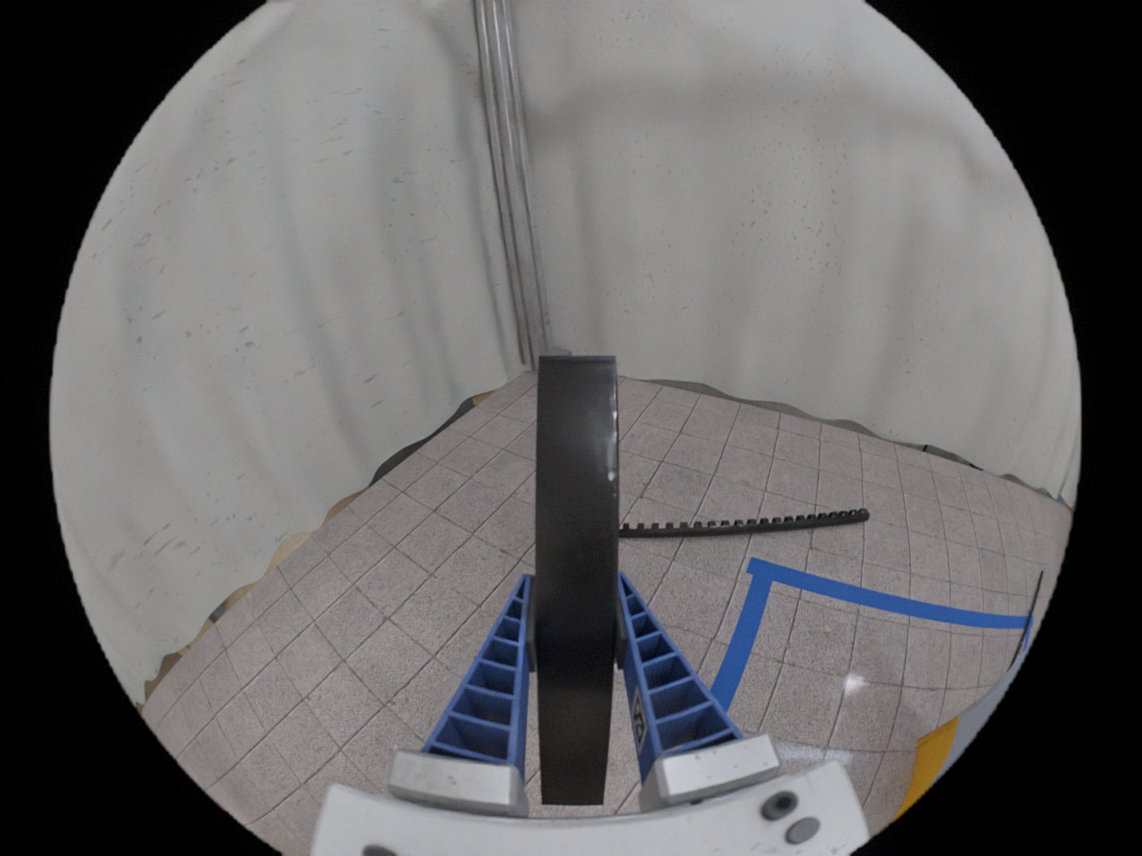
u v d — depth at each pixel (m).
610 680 0.099
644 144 0.415
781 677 0.216
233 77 0.127
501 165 0.490
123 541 0.164
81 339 0.093
